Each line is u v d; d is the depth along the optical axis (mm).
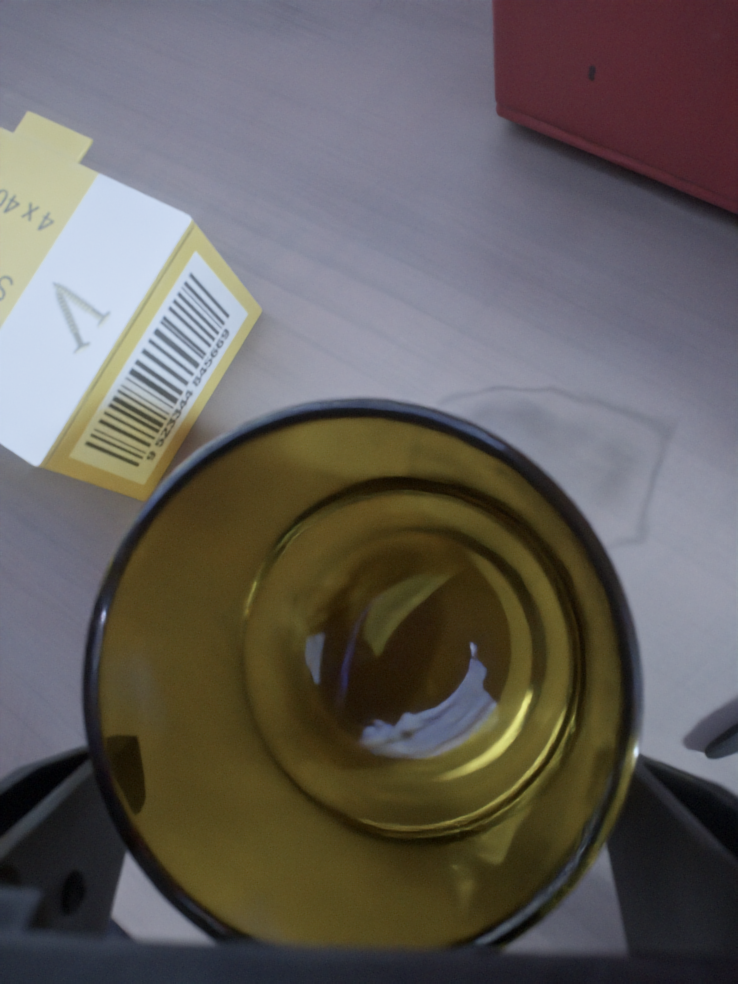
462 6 204
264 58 214
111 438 166
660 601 164
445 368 185
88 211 158
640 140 166
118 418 164
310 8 214
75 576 195
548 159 190
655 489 169
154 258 152
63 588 195
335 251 197
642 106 156
